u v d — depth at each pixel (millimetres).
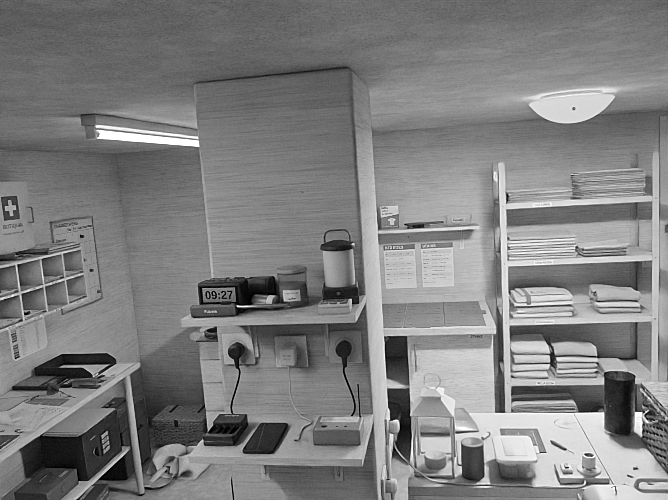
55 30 897
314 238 1468
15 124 2037
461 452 1814
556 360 3582
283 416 1531
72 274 3281
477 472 1790
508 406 3626
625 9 1010
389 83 1716
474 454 1782
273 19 931
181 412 4198
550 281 3858
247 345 1529
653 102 2946
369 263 1576
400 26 1035
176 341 4359
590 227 3768
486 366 3401
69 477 2982
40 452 3274
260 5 850
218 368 3679
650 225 3706
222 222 1501
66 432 3089
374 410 1540
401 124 3343
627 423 1995
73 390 3007
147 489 3544
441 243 3935
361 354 1483
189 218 4203
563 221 3790
